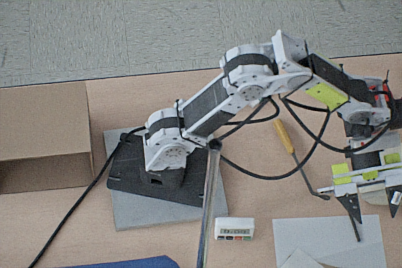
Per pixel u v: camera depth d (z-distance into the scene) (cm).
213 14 302.6
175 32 298.4
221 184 188.6
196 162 189.9
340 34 300.1
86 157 192.1
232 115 167.2
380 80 175.6
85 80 202.2
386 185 179.1
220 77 167.4
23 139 178.2
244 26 300.5
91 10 302.0
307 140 196.2
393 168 179.2
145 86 201.8
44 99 182.9
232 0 305.7
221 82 166.9
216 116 166.7
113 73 289.8
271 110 199.7
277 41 157.5
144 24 299.7
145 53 294.0
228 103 164.4
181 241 183.7
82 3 303.4
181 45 295.9
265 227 185.7
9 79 287.6
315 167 193.0
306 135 196.8
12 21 298.9
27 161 191.2
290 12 303.9
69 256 181.3
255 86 158.8
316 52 164.8
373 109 170.8
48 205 186.7
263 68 158.6
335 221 186.8
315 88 162.5
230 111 166.7
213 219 186.3
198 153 191.0
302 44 161.4
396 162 180.8
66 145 177.8
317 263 181.6
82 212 186.2
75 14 301.0
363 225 186.5
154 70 290.8
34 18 299.8
